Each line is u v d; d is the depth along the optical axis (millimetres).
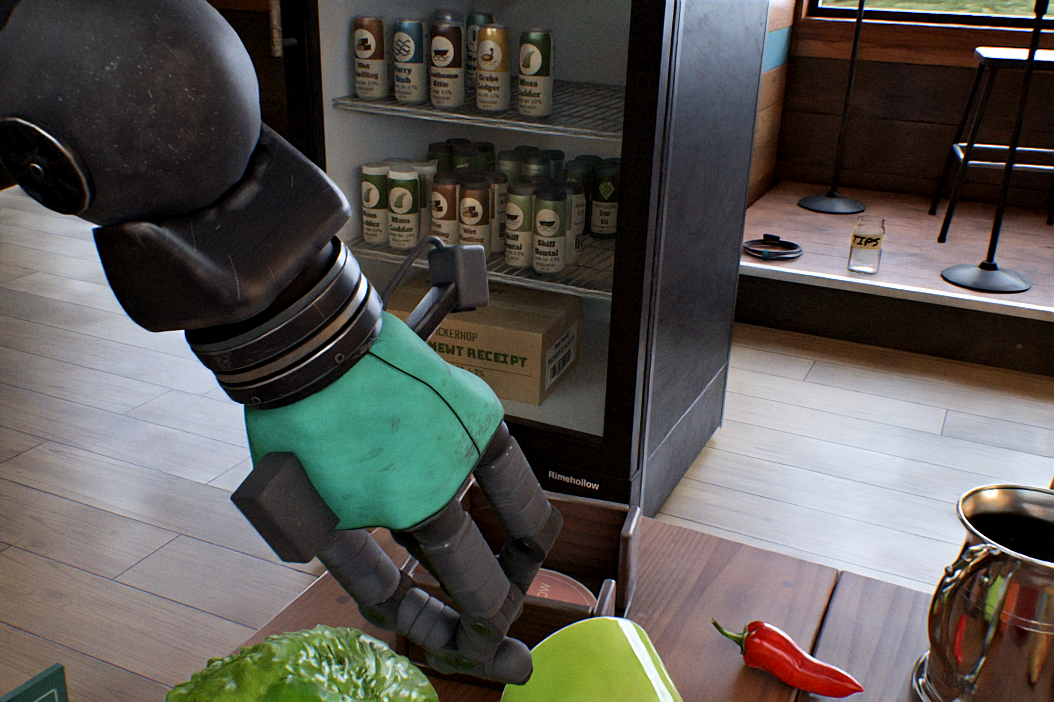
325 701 422
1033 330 3081
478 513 721
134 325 3236
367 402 337
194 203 307
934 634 545
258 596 1962
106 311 3341
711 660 653
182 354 3035
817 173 4528
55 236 4085
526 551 403
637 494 2058
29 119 278
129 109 279
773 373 3054
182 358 3007
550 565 720
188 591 1971
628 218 1825
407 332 361
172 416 2656
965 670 588
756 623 645
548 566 721
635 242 1833
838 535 2233
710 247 2228
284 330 321
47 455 2447
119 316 3303
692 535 787
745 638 641
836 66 4364
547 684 506
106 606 1923
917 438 2686
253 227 314
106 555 2075
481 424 357
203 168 298
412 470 339
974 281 3207
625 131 1778
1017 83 4110
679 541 778
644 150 1774
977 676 582
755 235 3713
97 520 2192
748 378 3012
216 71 293
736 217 2392
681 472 2359
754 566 752
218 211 311
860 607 711
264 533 342
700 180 2058
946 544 2218
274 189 324
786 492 2397
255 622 1890
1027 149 3870
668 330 2049
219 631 1864
